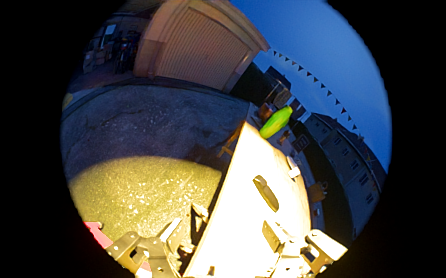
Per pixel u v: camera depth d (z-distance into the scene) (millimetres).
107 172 353
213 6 762
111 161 439
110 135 538
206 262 75
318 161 4263
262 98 5434
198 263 67
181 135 1206
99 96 501
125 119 777
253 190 306
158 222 429
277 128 591
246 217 216
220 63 2567
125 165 541
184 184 821
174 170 858
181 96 1824
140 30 1592
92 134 322
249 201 264
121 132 667
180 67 2052
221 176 1127
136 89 1164
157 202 551
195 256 86
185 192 770
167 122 1199
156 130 1014
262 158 482
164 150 928
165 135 1055
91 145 280
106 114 568
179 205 649
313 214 767
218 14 1028
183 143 1145
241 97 4506
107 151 443
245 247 136
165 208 557
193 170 984
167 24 767
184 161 994
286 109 532
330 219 1247
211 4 683
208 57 2210
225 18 1181
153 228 361
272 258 104
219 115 2132
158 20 589
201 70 2479
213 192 925
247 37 1894
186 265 205
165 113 1277
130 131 761
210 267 65
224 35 1754
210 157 1240
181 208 638
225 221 185
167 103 1441
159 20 603
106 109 585
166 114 1278
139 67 1243
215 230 156
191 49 1767
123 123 733
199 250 101
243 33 1737
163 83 1791
